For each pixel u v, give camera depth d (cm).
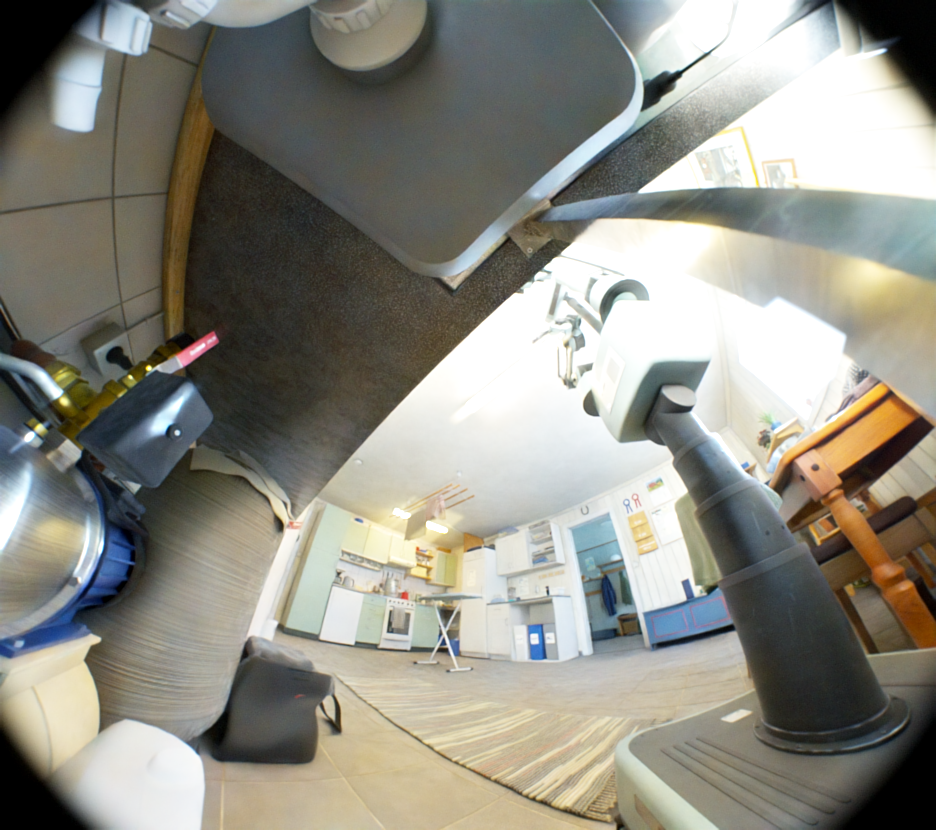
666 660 120.9
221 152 17.9
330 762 31.0
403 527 479.1
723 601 146.7
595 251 141.9
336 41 6.1
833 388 66.5
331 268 33.9
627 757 15.7
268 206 25.5
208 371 47.3
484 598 350.4
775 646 12.9
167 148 12.3
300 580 276.1
